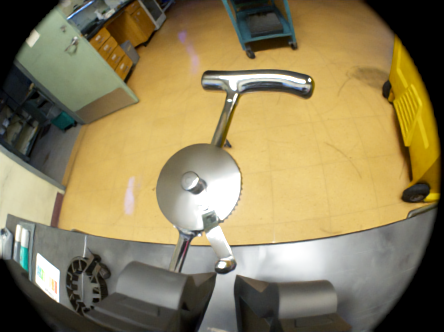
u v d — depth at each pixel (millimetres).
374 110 1053
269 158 1209
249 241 1041
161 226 1268
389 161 891
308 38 1590
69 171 2023
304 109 1264
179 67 2036
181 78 1912
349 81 1221
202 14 2740
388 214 785
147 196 1413
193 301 63
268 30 1428
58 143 2555
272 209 1073
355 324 105
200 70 1863
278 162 1177
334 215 927
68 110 2065
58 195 1807
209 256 190
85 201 1668
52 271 259
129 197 1473
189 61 2025
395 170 853
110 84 1735
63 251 269
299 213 1008
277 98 1383
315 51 1476
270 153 1221
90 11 2070
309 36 1601
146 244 220
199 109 1605
